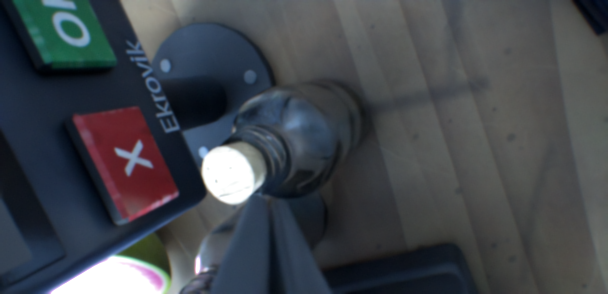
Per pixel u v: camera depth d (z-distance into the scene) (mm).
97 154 93
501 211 172
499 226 174
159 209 112
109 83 112
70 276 85
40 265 79
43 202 84
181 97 165
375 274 176
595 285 166
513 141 163
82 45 100
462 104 166
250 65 189
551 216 165
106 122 98
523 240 172
